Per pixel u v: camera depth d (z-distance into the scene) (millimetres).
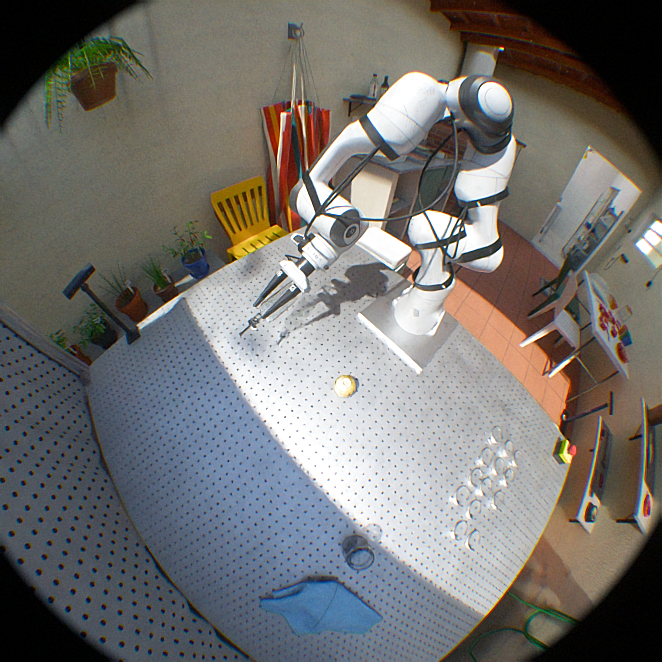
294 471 520
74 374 525
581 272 2129
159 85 414
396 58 872
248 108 811
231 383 621
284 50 574
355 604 298
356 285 827
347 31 558
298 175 1293
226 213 1171
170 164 790
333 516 453
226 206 1140
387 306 765
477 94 152
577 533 457
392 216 2099
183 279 1235
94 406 530
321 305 773
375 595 330
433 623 245
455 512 442
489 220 352
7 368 206
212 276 835
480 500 453
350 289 816
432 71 1105
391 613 287
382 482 499
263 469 508
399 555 390
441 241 424
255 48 495
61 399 401
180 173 870
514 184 2356
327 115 1013
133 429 518
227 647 188
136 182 721
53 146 255
